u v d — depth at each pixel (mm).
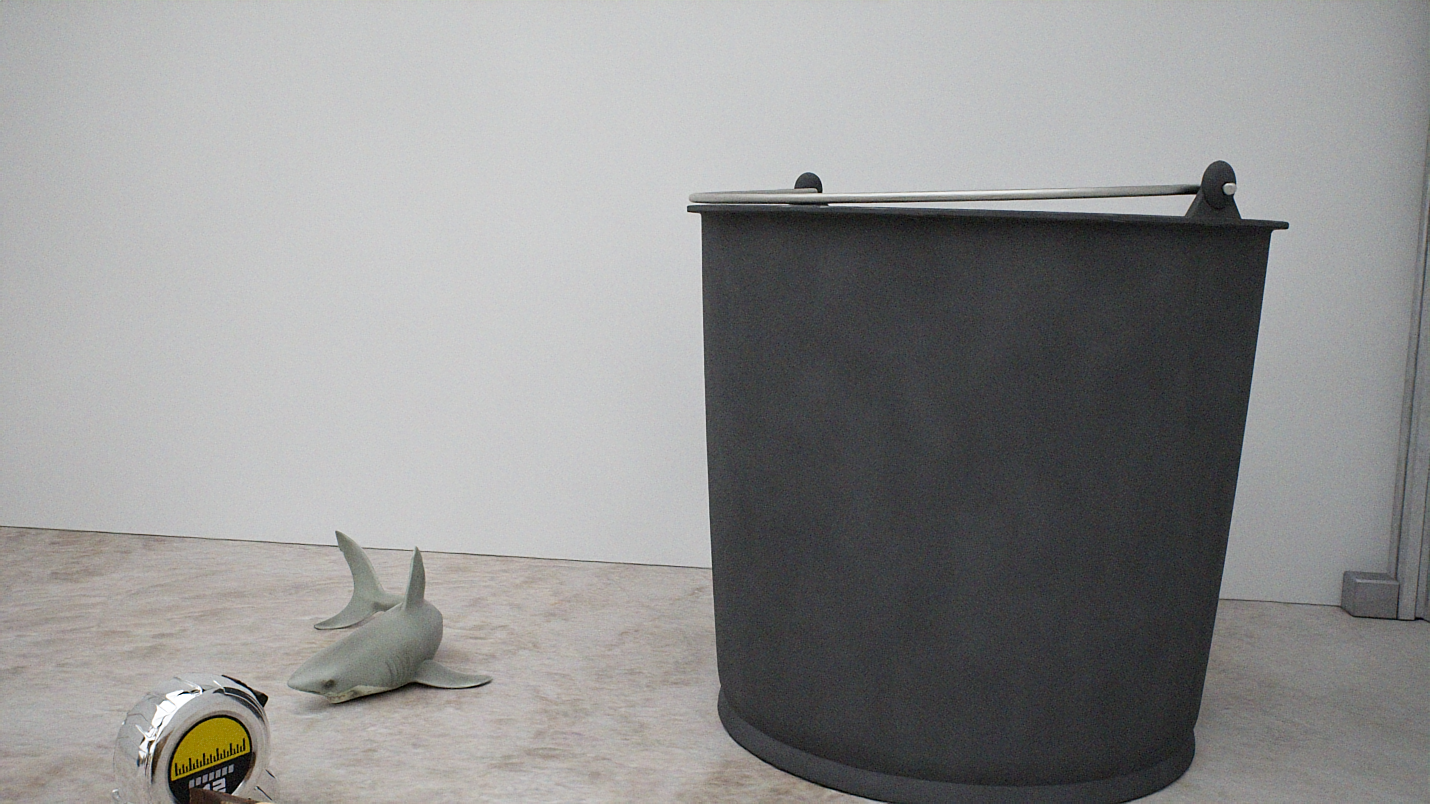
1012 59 969
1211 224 577
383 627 745
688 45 995
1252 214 962
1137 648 613
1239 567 992
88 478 1092
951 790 614
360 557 871
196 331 1066
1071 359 575
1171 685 634
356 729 693
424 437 1054
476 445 1050
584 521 1047
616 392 1032
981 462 583
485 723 706
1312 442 975
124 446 1085
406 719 709
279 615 885
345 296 1048
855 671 618
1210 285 594
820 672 629
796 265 606
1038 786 615
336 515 1070
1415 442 939
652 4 995
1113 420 584
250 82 1037
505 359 1039
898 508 596
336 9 1023
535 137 1016
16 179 1069
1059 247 566
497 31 1010
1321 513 980
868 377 592
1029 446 580
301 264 1050
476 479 1053
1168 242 577
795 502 624
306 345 1057
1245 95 953
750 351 636
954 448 584
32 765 636
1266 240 633
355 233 1042
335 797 611
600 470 1040
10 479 1100
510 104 1016
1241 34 949
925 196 564
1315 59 945
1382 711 766
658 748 680
